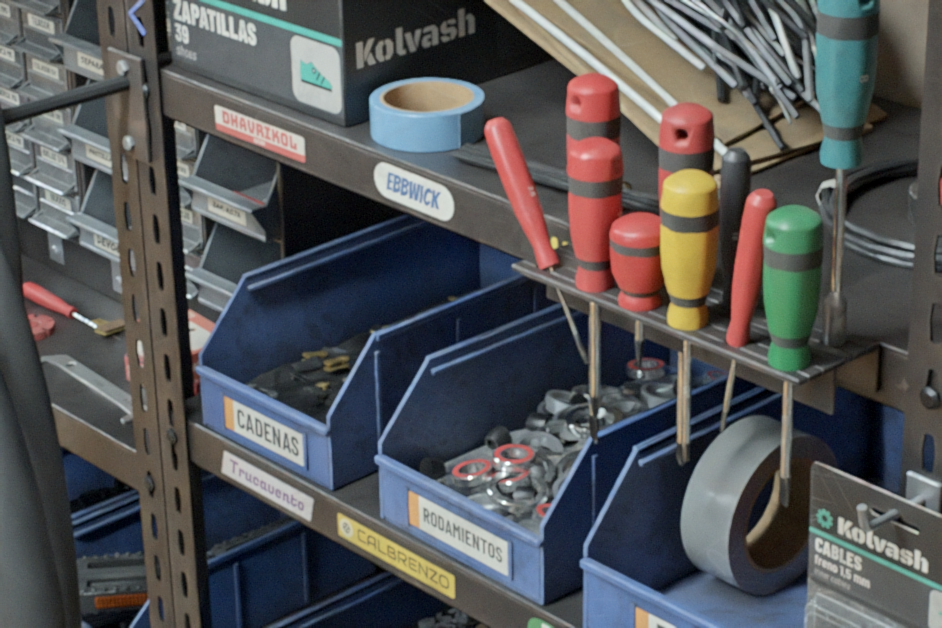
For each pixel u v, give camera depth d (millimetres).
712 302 1353
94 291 2222
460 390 1724
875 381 1310
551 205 1492
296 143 1647
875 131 1597
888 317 1332
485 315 1808
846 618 1345
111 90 1755
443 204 1548
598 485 1600
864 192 1500
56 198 2228
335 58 1609
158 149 1772
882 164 1507
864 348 1295
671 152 1332
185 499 1891
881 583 1316
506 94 1679
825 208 1455
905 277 1381
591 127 1379
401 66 1643
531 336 1757
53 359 2088
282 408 1759
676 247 1299
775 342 1271
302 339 1891
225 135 1708
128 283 1859
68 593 1578
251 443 1808
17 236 1689
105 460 1974
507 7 1607
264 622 2171
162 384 1865
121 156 1814
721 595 1602
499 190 1516
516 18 1599
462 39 1675
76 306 2193
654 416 1615
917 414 1294
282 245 1979
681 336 1318
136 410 1906
